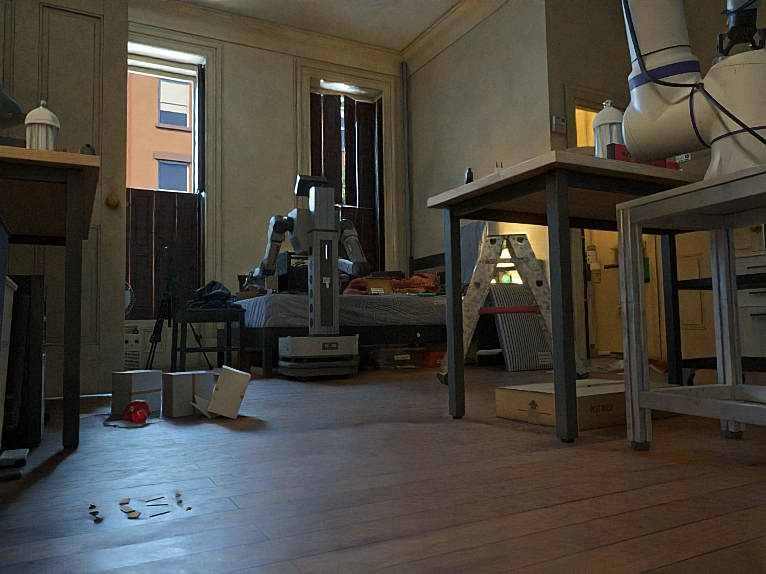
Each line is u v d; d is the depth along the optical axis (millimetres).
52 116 1784
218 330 5072
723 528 855
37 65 2848
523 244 3016
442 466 1275
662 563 734
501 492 1065
